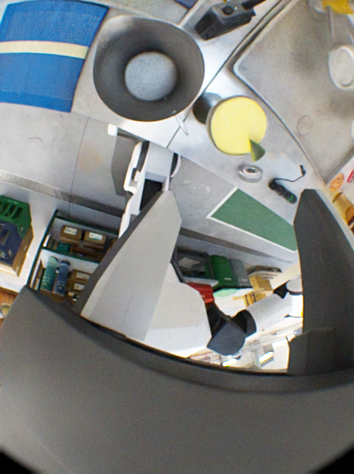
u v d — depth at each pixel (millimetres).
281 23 112
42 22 74
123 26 83
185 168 1318
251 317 393
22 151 912
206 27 124
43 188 1245
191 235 2038
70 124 888
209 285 2013
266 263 3165
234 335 353
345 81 133
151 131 298
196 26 138
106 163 1184
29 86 160
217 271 2273
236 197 1624
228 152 209
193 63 138
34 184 1170
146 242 55
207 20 106
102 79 134
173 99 202
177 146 331
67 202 1402
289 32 123
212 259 2452
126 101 192
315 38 113
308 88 212
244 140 196
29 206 1335
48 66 147
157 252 62
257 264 3106
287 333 10750
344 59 97
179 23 136
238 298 3326
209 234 2063
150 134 303
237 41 164
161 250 65
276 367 9912
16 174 1040
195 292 380
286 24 111
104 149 1093
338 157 352
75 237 1447
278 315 392
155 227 61
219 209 1731
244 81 206
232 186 1513
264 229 2142
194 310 335
